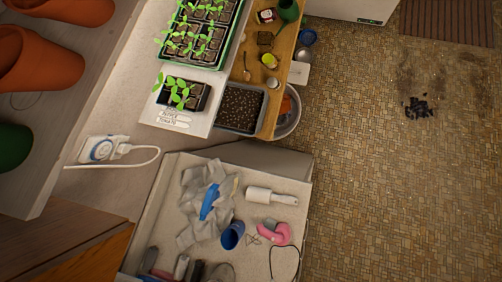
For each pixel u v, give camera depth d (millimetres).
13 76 286
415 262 1495
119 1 419
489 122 1748
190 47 741
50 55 324
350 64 1971
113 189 732
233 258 868
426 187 1631
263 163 1154
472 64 1905
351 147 1750
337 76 1943
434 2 2114
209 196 729
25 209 312
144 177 855
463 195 1601
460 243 1513
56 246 341
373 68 1947
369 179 1671
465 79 1867
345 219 1598
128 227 424
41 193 320
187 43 808
